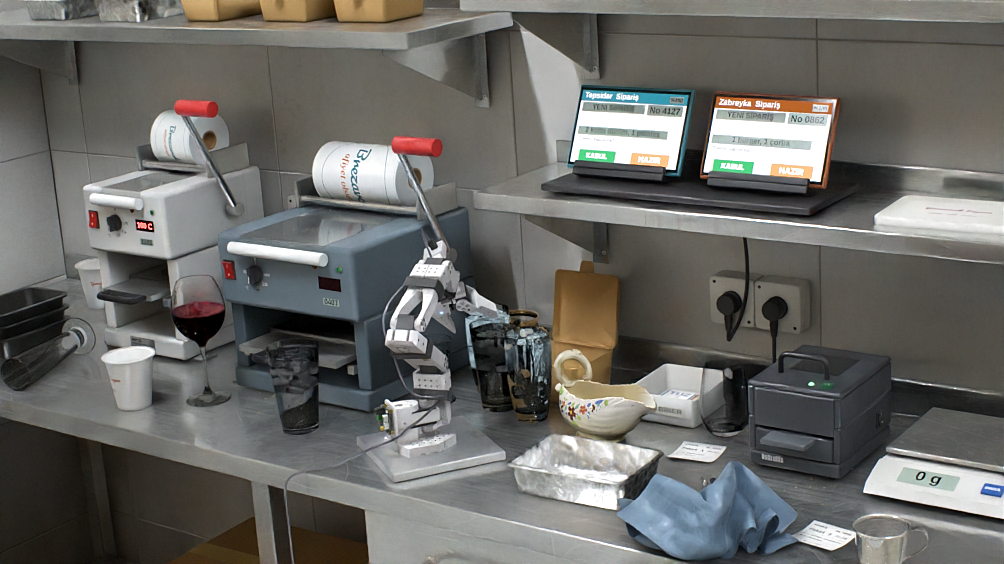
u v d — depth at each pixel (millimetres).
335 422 2759
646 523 2178
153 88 3508
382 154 2902
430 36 2706
